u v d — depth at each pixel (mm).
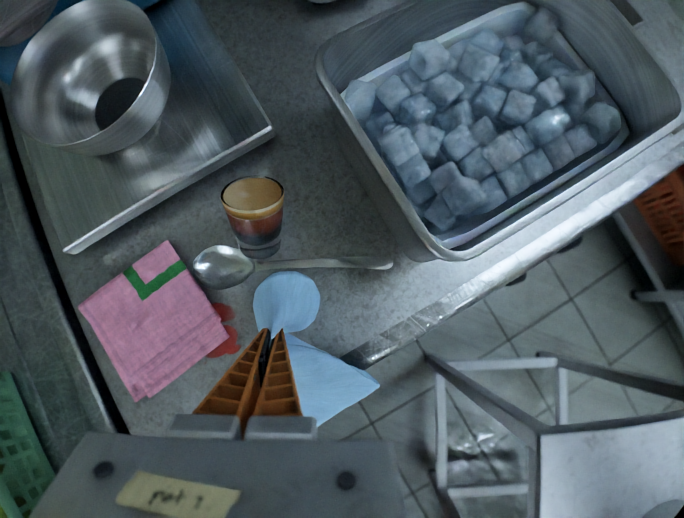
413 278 340
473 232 264
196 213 360
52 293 355
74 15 295
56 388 351
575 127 310
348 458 116
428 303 336
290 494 103
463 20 286
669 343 1104
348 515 97
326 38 383
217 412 156
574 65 283
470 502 1064
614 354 1111
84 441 117
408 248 304
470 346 1140
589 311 1137
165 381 333
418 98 342
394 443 1106
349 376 284
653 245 993
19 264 374
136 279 346
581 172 267
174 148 335
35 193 373
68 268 357
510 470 1074
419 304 336
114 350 339
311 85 375
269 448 119
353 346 333
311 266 333
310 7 391
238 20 392
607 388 1095
